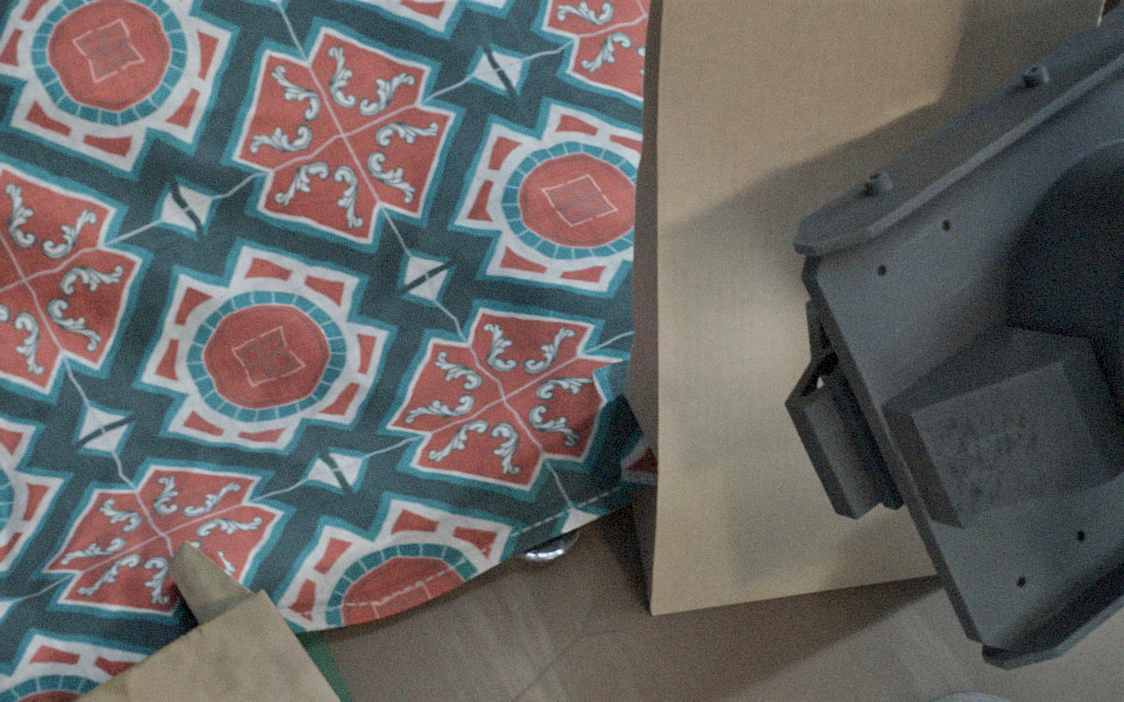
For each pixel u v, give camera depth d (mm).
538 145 672
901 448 447
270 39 675
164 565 608
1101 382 434
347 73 676
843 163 490
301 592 602
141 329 663
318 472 628
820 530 583
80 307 662
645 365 591
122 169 666
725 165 489
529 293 646
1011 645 464
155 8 673
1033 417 434
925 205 445
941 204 446
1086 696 601
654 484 604
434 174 668
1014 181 453
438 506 616
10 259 660
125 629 596
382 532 616
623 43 691
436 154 671
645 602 612
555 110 678
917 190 434
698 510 567
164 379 658
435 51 680
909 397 443
